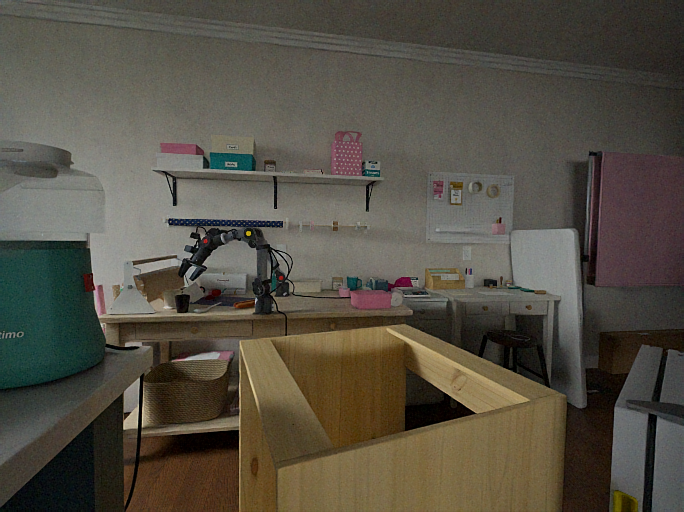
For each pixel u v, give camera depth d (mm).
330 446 491
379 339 1158
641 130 2900
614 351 2783
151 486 1463
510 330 2464
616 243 2514
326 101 2431
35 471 333
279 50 2358
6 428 350
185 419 1699
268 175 2164
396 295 1869
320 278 2485
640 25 2209
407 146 2550
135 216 2252
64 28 2129
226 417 1760
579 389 2179
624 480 529
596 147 2832
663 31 2268
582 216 2841
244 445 996
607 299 2924
